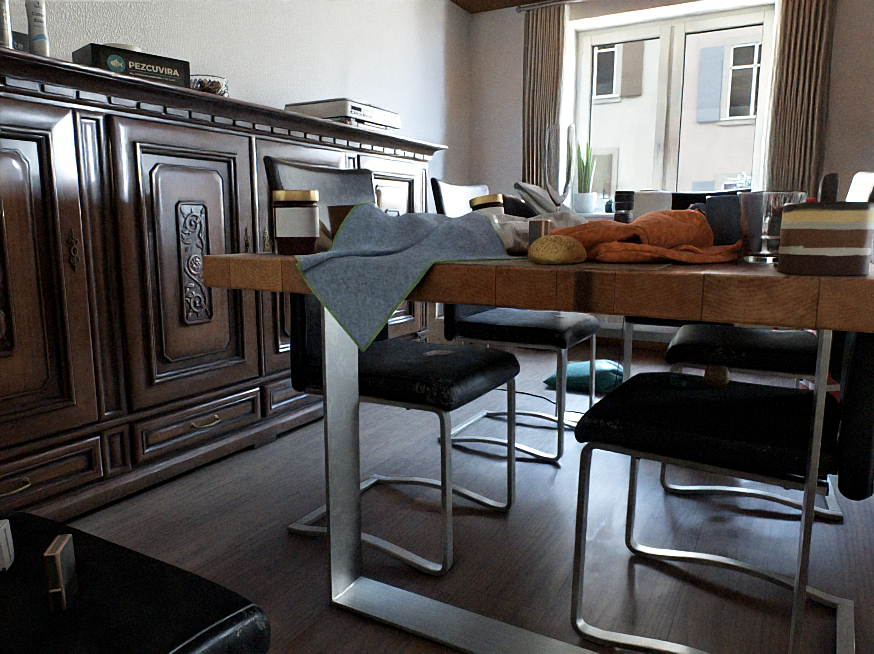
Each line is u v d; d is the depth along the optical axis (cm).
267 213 229.4
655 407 119.5
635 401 123.3
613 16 406.8
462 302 83.8
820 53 347.1
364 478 206.4
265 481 203.9
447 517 145.2
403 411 280.3
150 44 233.3
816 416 87.8
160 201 191.0
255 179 222.2
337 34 324.8
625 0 398.8
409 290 85.9
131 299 184.6
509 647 122.0
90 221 173.8
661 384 136.4
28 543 68.3
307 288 96.1
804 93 351.8
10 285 155.3
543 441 241.9
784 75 355.2
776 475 104.7
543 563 154.9
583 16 412.3
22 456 163.0
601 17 408.8
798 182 359.8
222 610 57.9
